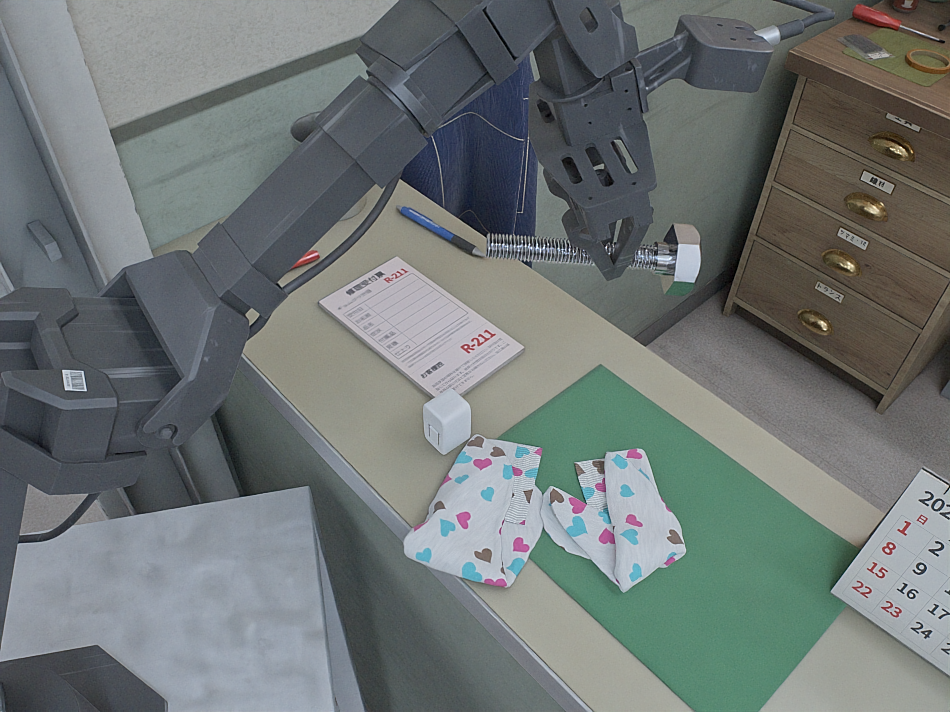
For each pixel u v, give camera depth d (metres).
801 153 1.724
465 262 0.858
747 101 1.685
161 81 0.773
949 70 1.528
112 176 0.762
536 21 0.392
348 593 1.003
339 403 0.719
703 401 0.725
